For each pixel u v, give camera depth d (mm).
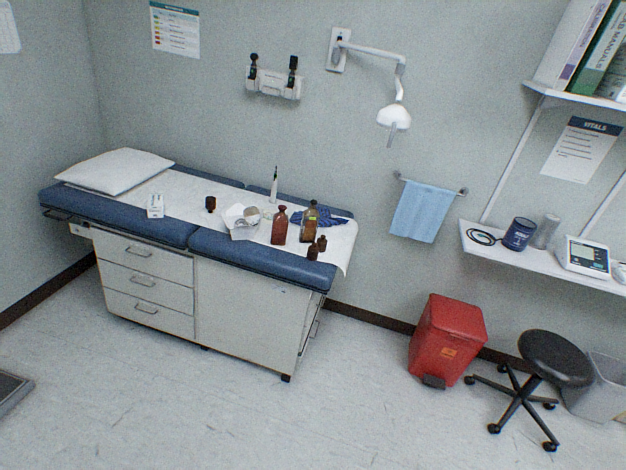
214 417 1694
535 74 1441
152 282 1767
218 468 1514
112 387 1732
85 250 2336
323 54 1652
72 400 1648
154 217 1594
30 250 1939
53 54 1756
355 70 1651
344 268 1555
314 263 1514
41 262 2030
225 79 1834
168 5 1723
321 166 1937
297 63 1626
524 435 1892
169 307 1832
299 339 1717
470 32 1465
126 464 1469
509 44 1451
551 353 1728
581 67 1199
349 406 1862
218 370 1909
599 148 1551
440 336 1883
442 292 2142
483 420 1927
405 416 1868
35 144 1797
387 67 1610
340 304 2402
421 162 1784
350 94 1710
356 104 1726
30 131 1753
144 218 1583
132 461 1482
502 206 1789
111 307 1969
